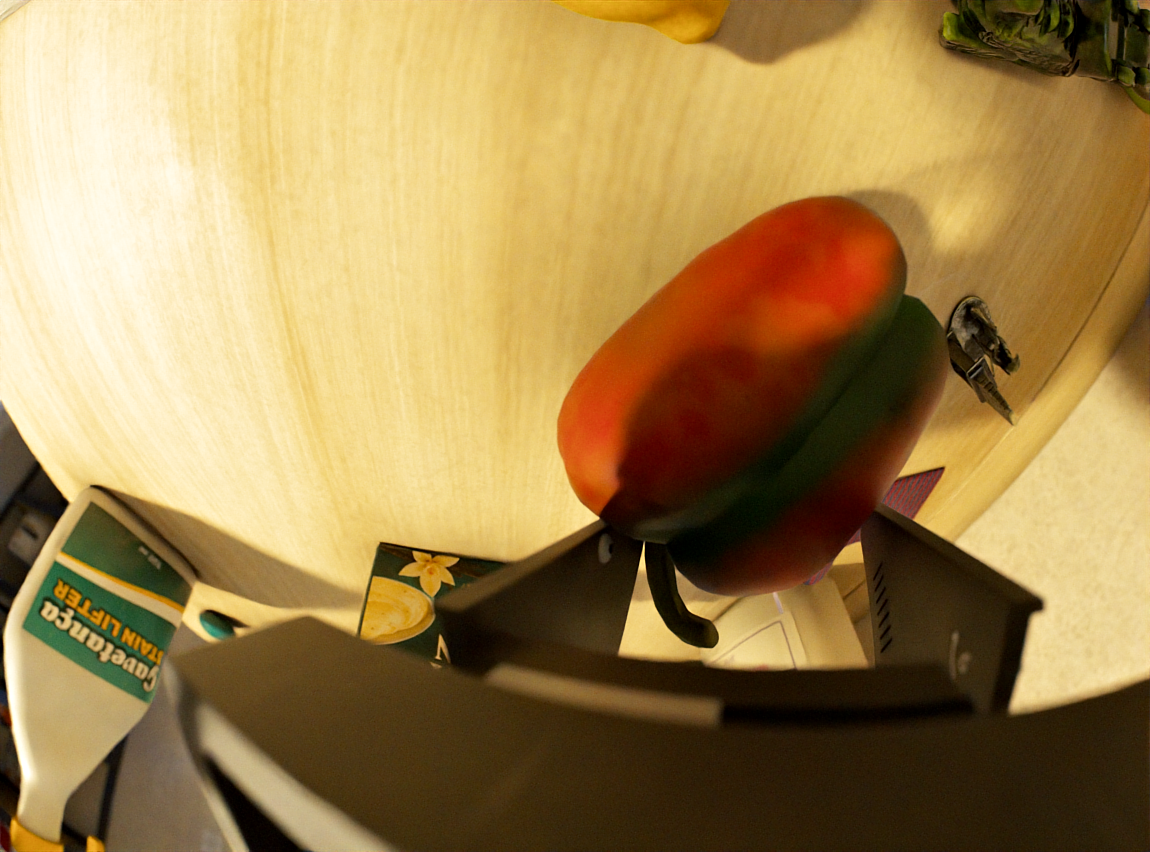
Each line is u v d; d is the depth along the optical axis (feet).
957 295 0.412
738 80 0.275
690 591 0.804
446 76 0.258
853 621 1.143
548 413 0.477
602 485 0.269
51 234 0.236
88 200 0.234
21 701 0.194
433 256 0.351
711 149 0.312
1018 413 0.573
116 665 0.400
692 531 0.276
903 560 0.210
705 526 0.266
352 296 0.365
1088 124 0.254
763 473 0.236
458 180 0.312
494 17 0.234
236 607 0.811
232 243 0.309
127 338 0.343
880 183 0.329
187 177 0.259
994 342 0.452
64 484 0.495
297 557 0.648
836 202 0.220
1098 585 0.479
